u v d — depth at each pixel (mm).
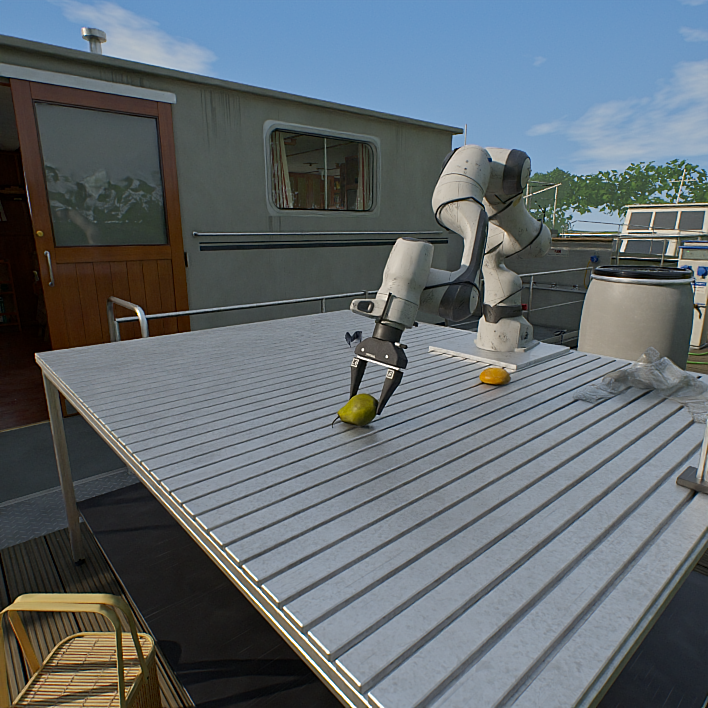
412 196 4738
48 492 2220
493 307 1502
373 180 4425
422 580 550
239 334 1831
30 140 2711
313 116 3876
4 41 2536
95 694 981
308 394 1167
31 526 1966
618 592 531
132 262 3180
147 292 3276
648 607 512
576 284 6031
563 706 404
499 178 1158
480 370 1363
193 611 1228
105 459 2536
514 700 423
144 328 1846
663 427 971
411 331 1893
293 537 633
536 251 1428
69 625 1475
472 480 768
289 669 1066
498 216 1359
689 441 907
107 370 1367
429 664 444
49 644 1407
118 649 921
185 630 1170
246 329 1922
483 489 758
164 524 1589
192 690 1018
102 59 2827
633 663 1080
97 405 1103
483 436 930
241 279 3737
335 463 824
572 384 1240
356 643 479
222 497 720
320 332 1875
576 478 774
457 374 1328
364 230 4430
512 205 1329
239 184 3586
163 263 3308
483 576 556
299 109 3786
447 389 1202
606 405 1092
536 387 1217
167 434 941
